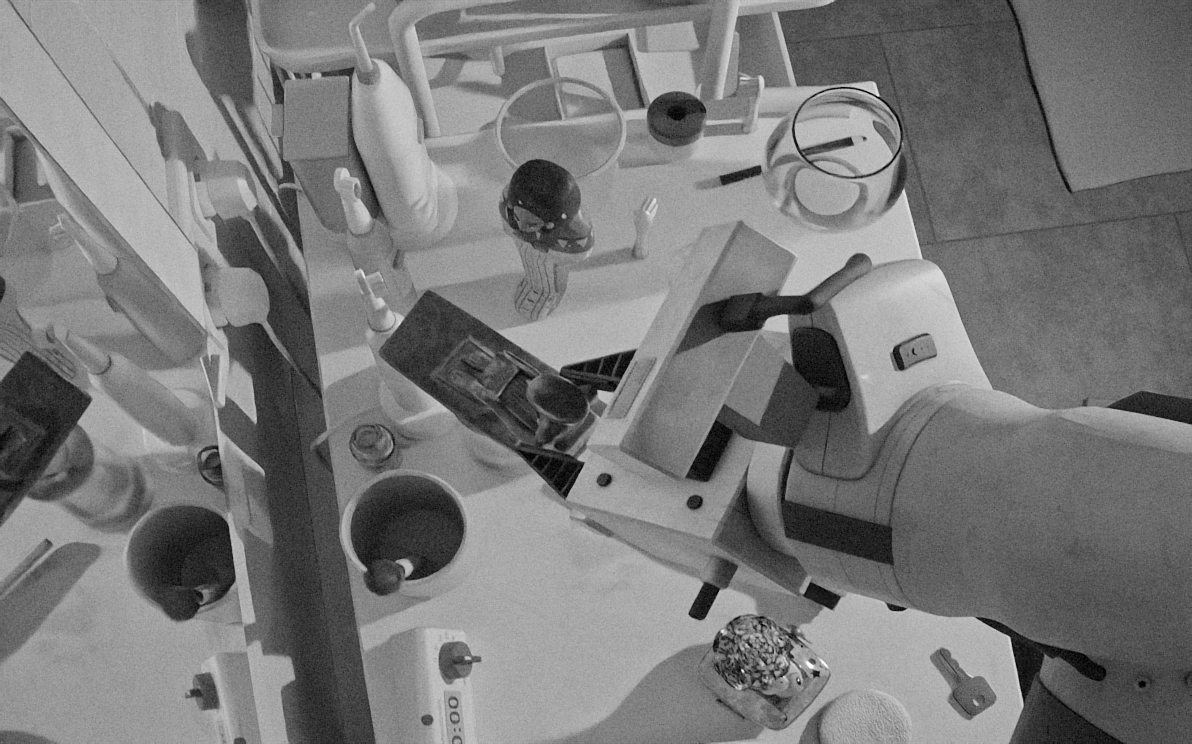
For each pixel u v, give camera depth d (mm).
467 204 1031
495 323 1010
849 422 533
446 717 897
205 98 1003
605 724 945
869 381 532
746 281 505
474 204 1031
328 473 1302
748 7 1012
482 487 983
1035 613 490
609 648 957
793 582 608
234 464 909
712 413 499
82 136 557
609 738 943
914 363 544
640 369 504
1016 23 1903
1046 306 1807
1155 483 462
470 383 721
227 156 1058
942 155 1856
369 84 823
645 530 611
